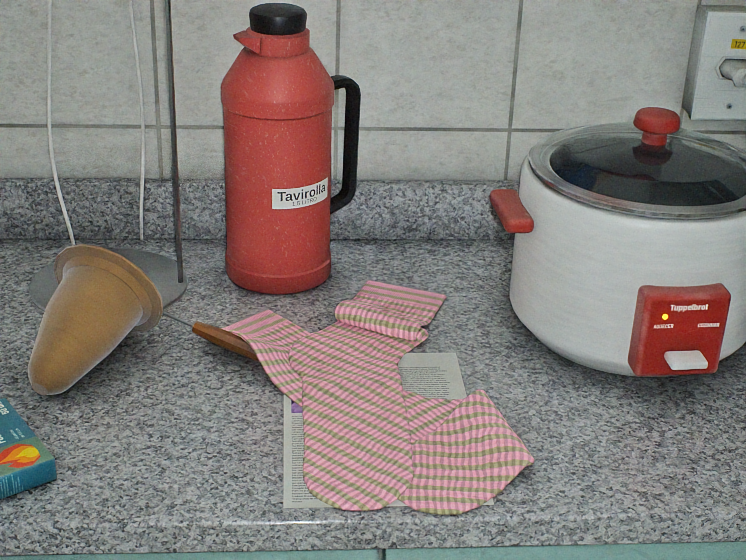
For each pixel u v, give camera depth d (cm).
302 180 118.6
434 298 123.4
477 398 102.3
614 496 94.7
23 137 130.4
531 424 103.6
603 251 103.4
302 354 110.9
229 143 118.7
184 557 92.9
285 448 98.9
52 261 128.9
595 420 104.5
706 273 103.2
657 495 95.0
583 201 103.8
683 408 106.8
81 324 104.7
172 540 90.3
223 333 110.3
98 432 100.1
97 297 106.2
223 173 134.0
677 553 96.4
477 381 109.7
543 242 108.0
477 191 134.9
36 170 132.2
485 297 124.9
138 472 95.3
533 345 116.1
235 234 122.6
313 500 92.8
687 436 102.7
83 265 108.5
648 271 102.8
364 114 132.0
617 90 132.8
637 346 104.4
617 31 129.7
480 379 110.0
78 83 128.0
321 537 91.2
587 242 103.9
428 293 124.3
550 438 101.7
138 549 90.5
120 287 107.8
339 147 133.6
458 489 94.0
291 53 114.7
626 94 133.1
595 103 133.4
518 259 113.4
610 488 95.6
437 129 133.4
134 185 131.6
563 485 95.7
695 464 99.0
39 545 89.6
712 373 112.5
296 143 116.4
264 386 107.6
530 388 108.9
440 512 91.6
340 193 129.7
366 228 136.0
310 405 103.5
